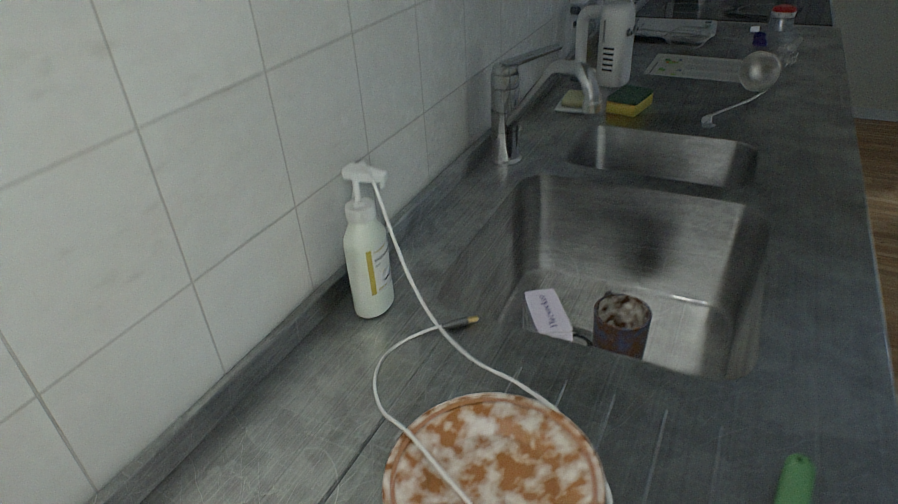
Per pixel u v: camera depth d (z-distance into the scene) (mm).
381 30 743
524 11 1164
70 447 474
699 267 982
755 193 930
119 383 503
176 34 485
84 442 484
